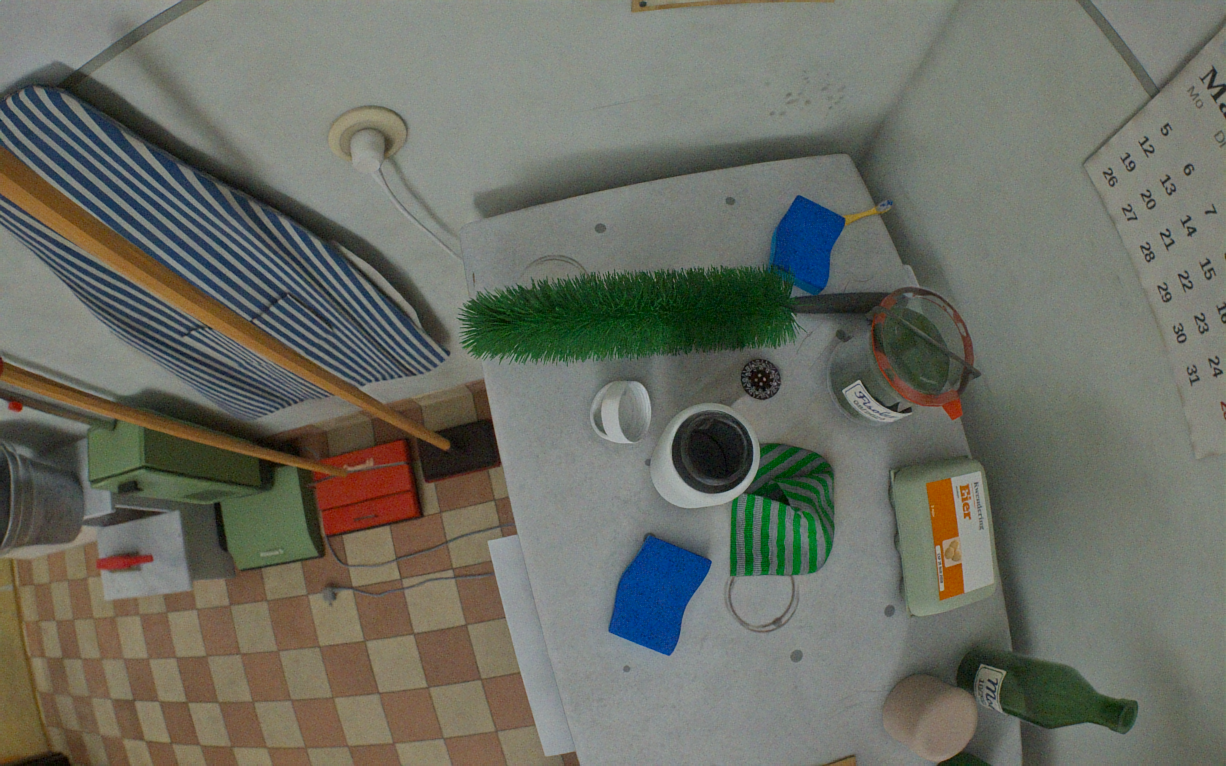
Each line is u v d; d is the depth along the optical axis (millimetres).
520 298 497
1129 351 361
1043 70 361
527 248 594
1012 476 579
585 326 498
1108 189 336
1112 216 342
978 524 446
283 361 561
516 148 583
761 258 590
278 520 1270
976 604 491
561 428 545
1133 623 366
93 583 1274
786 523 498
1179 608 301
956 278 620
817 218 566
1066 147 373
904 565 472
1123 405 379
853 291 580
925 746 386
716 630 495
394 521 1316
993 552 439
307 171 506
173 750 1146
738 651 490
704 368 559
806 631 493
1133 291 342
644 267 587
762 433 542
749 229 599
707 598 503
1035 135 409
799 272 555
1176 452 313
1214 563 262
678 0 416
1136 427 364
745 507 514
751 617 498
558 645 493
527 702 1235
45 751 1070
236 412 938
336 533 1306
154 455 801
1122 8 237
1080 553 458
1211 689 238
